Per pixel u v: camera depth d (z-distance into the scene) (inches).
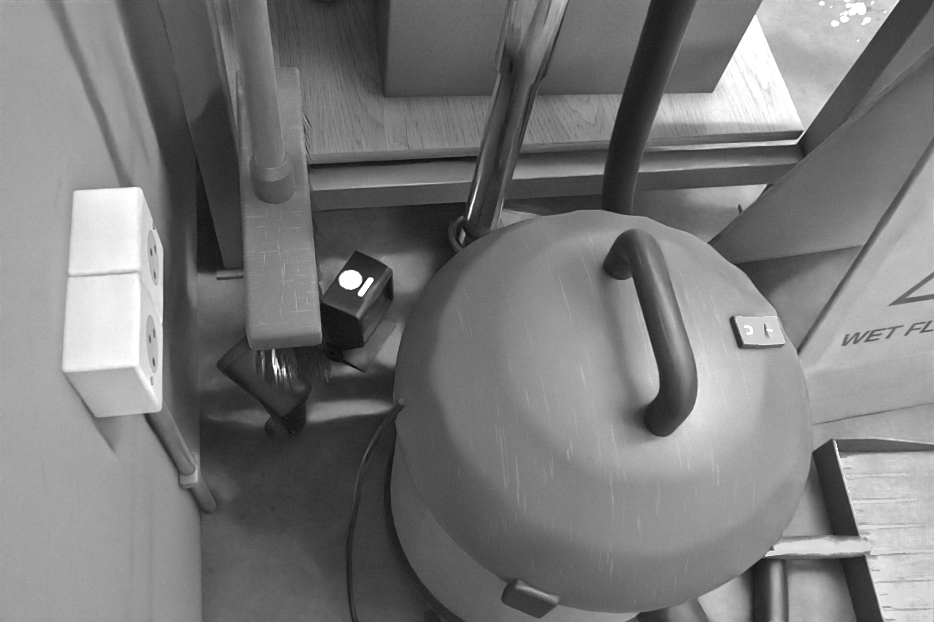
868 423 40.67
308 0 40.56
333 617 34.06
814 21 53.60
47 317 17.05
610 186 33.70
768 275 44.10
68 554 17.14
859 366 36.50
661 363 19.27
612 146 31.89
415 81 37.57
